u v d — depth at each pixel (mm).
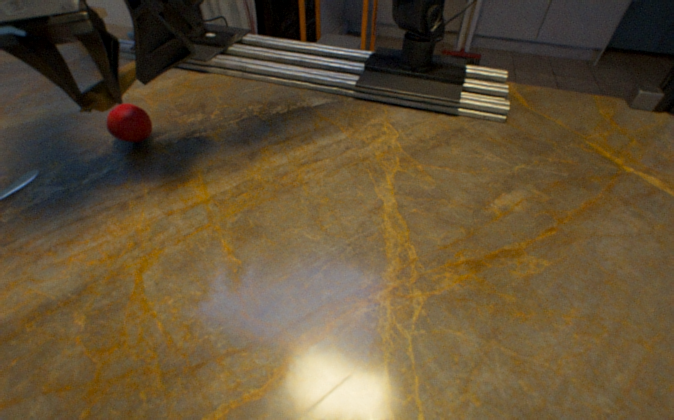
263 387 311
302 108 660
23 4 289
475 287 387
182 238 432
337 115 644
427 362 329
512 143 587
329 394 308
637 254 423
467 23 2608
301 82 710
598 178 525
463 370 324
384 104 675
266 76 728
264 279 391
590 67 2865
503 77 708
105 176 513
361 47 2172
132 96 684
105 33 385
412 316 362
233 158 548
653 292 386
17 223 445
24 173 515
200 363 325
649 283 394
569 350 339
